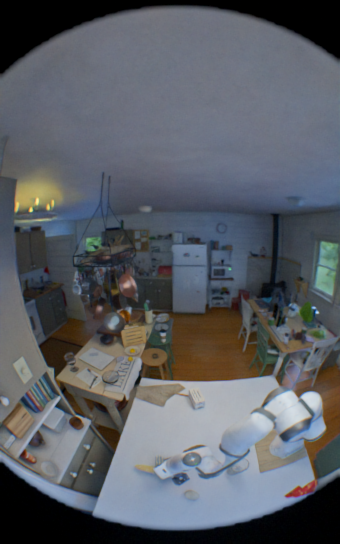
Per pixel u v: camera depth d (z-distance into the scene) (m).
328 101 0.221
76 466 0.347
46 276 3.493
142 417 0.814
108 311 4.285
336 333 1.953
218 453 0.534
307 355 1.535
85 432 0.576
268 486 0.212
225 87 0.351
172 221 4.472
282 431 0.266
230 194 2.214
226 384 1.107
